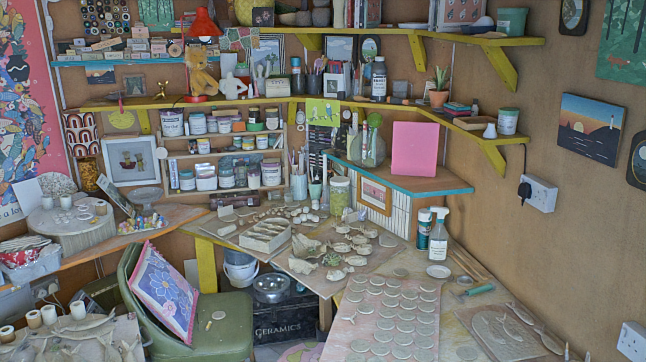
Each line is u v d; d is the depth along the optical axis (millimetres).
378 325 1676
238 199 2665
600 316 1459
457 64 2153
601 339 1463
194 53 2224
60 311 2622
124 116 2494
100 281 2566
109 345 1705
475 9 1863
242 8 2265
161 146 2485
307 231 2389
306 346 2057
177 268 2867
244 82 2428
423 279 1993
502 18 1638
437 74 2116
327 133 2666
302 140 2764
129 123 2514
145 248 2221
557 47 1535
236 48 2308
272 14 2266
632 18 1246
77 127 2311
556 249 1624
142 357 1670
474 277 1984
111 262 2763
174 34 2421
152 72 2459
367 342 1593
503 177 1876
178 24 2326
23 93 2250
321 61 2398
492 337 1616
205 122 2524
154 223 2429
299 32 2228
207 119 2547
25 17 2196
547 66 1588
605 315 1439
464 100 2121
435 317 1724
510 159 1831
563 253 1592
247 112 2638
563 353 1560
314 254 2148
